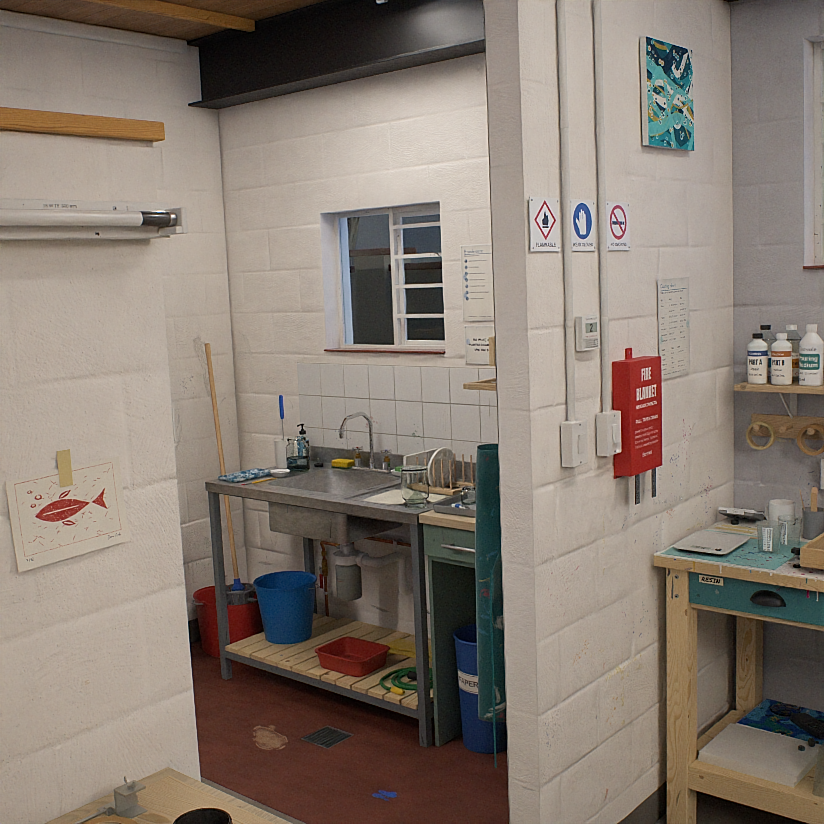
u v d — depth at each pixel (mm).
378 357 4555
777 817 3217
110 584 1758
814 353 3146
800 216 3293
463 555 3611
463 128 4098
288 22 4497
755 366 3262
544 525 2621
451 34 3946
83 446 1706
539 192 2528
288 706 4256
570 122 2616
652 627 3120
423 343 4536
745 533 3229
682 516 3241
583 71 2653
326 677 4138
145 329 1788
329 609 4966
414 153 4276
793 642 3485
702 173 3227
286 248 4837
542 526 2613
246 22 4458
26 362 1618
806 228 3306
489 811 3347
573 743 2793
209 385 5073
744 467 3521
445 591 3810
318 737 3964
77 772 1727
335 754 3804
